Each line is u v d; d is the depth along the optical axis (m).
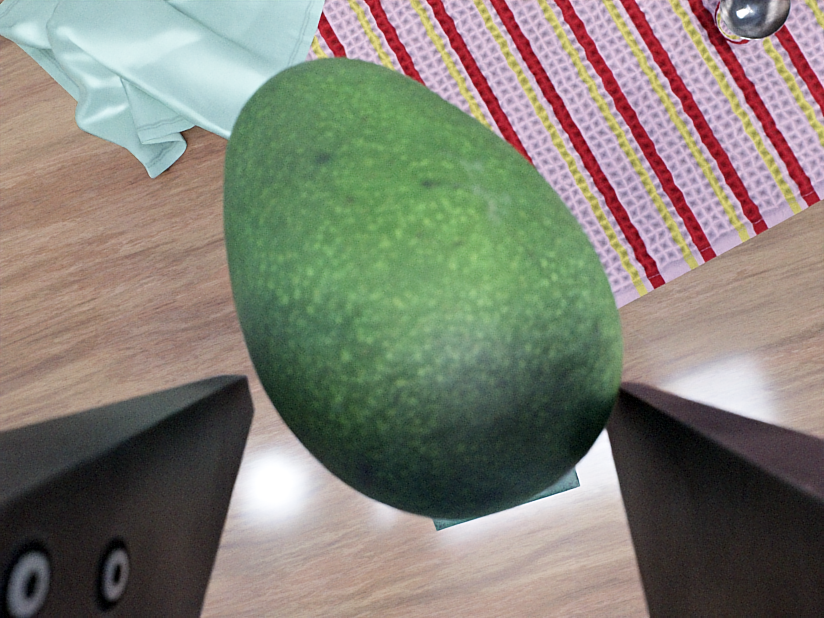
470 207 0.108
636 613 0.476
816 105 0.471
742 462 0.079
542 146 0.486
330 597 0.494
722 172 0.475
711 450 0.088
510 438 0.106
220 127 0.496
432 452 0.106
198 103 0.496
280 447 0.500
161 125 0.499
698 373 0.476
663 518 0.105
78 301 0.516
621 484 0.128
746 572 0.077
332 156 0.115
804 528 0.066
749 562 0.077
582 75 0.485
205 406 0.112
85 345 0.514
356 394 0.105
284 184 0.117
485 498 0.113
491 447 0.106
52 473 0.067
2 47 0.526
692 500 0.093
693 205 0.477
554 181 0.485
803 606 0.066
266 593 0.498
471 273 0.104
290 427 0.122
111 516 0.079
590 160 0.483
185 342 0.508
